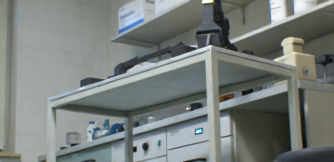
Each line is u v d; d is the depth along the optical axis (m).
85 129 5.061
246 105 3.031
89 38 5.241
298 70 2.874
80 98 2.928
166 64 2.539
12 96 4.868
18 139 4.750
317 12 3.115
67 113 5.004
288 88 2.653
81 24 5.226
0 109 4.825
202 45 2.707
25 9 4.985
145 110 3.282
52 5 5.118
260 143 3.147
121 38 4.552
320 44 3.473
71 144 4.540
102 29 5.324
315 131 2.727
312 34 3.434
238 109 3.113
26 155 4.759
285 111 3.186
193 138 3.294
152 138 3.587
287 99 2.931
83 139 5.035
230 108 3.087
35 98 4.886
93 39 5.259
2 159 4.656
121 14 4.604
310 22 3.250
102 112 3.277
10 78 4.937
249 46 3.610
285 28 3.330
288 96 2.647
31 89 4.882
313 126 2.727
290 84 2.648
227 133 3.089
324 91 2.806
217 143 2.300
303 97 2.900
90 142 4.096
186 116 3.327
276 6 3.385
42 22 5.041
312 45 3.518
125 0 5.150
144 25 4.302
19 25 4.932
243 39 3.487
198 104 3.482
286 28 3.330
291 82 2.646
